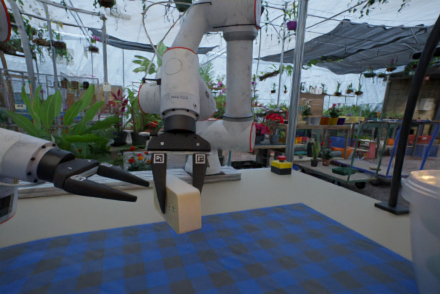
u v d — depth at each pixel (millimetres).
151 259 452
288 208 714
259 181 976
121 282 391
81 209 657
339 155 4320
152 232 549
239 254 478
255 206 721
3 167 402
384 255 501
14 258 458
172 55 478
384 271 454
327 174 3161
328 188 920
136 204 704
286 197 807
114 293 369
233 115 846
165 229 565
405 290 420
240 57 786
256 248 501
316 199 799
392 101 9679
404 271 464
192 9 774
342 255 488
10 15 4781
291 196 818
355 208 735
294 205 739
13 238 521
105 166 487
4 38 567
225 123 871
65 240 506
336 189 911
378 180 3359
